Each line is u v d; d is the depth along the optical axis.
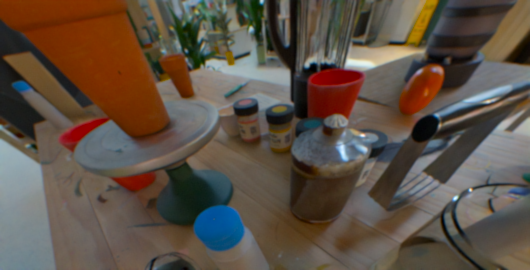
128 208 0.292
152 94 0.156
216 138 0.399
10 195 1.833
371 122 0.365
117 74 0.130
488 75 0.468
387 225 0.219
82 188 0.341
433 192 0.241
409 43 3.450
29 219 1.567
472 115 0.127
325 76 0.283
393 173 0.173
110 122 0.205
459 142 0.187
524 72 0.455
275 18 0.299
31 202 1.717
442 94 0.435
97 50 0.117
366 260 0.196
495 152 0.273
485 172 0.251
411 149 0.148
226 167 0.329
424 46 3.231
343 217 0.233
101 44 0.117
